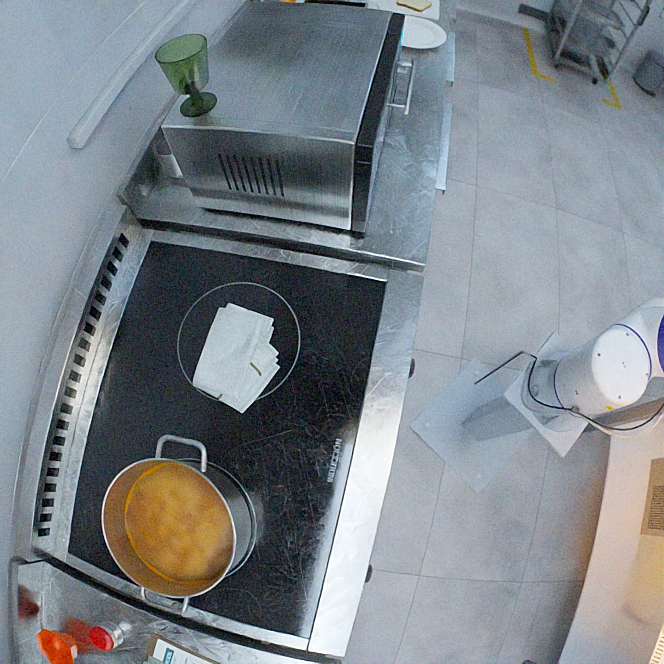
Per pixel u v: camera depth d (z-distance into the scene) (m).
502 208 1.971
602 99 2.332
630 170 2.113
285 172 0.756
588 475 1.567
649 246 1.936
